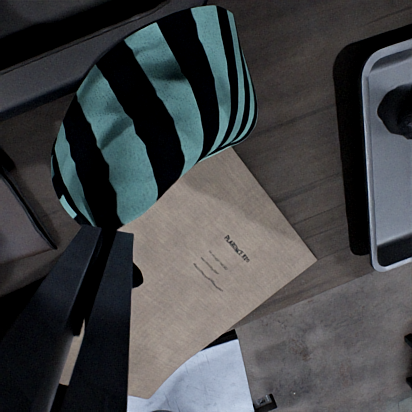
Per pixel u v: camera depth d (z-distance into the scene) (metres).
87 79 0.132
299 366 1.665
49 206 0.265
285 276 0.345
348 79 0.273
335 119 0.286
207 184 0.282
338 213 0.330
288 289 0.360
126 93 0.123
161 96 0.125
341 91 0.277
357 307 1.570
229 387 0.568
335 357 1.697
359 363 1.764
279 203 0.310
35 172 0.251
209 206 0.291
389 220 0.346
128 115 0.118
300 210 0.319
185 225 0.294
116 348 0.072
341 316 1.572
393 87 0.283
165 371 0.363
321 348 1.642
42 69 0.133
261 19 0.240
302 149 0.292
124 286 0.086
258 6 0.236
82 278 0.084
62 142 0.139
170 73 0.130
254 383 1.645
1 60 0.214
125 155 0.110
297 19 0.245
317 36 0.253
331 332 1.606
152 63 0.129
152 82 0.127
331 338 1.626
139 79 0.126
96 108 0.123
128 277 0.089
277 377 1.664
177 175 0.124
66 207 0.204
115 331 0.075
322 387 1.784
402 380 1.926
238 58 0.175
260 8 0.237
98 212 0.104
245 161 0.285
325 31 0.253
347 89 0.277
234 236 0.310
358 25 0.257
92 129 0.121
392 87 0.283
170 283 0.316
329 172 0.308
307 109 0.277
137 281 0.129
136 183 0.108
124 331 0.076
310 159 0.298
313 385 1.759
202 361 0.526
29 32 0.211
